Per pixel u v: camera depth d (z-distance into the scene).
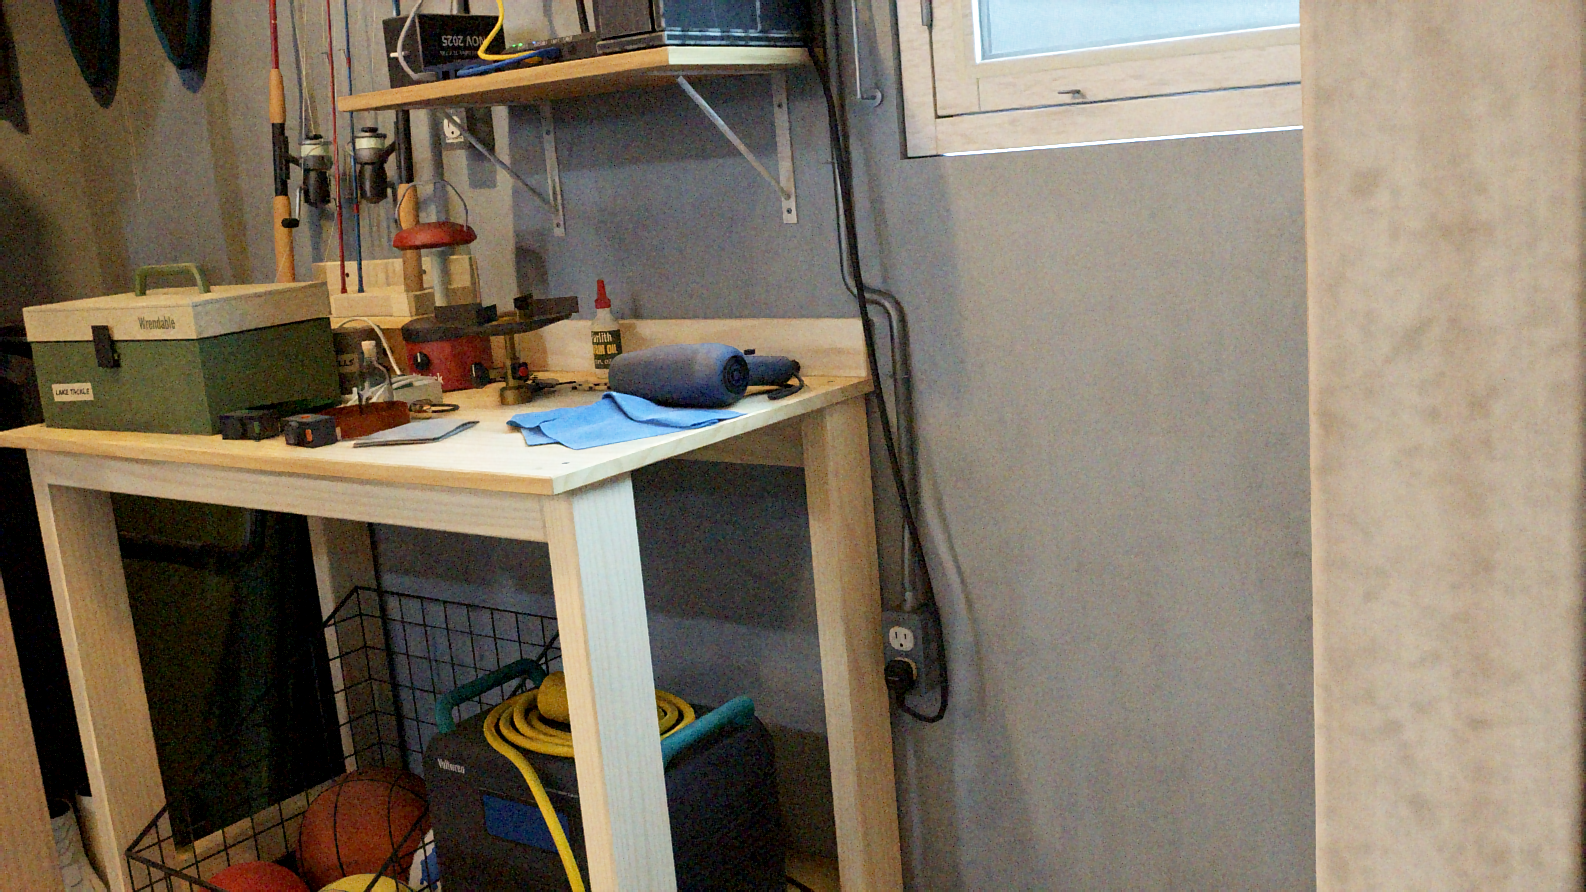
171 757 2.549
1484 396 0.191
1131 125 1.539
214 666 2.466
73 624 1.998
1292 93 1.437
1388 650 0.205
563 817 1.658
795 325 1.802
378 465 1.483
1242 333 1.503
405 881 2.168
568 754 1.684
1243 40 1.452
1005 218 1.632
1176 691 1.628
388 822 2.166
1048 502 1.674
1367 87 0.192
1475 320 0.190
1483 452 0.192
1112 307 1.580
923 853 1.881
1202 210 1.501
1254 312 1.492
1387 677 0.206
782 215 1.806
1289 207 1.450
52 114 2.648
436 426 1.620
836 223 1.763
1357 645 0.207
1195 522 1.575
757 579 1.949
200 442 1.713
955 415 1.722
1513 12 0.180
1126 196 1.546
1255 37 1.445
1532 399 0.188
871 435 1.796
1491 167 0.185
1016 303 1.646
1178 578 1.600
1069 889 1.763
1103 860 1.727
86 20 2.529
